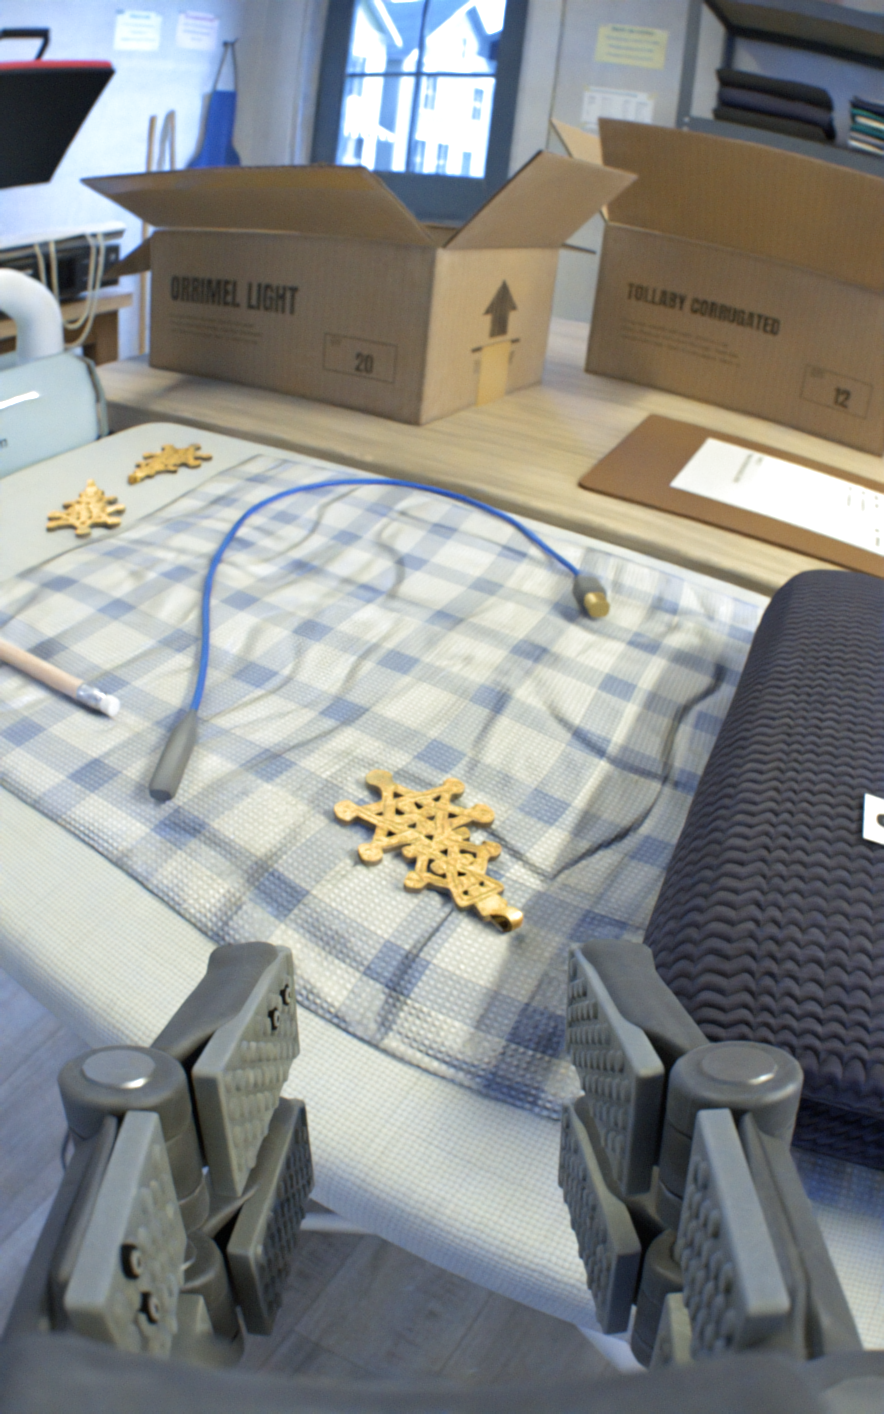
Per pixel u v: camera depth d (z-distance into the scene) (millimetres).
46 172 1651
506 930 224
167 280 653
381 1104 178
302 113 2511
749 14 1586
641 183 669
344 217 518
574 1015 126
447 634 356
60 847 231
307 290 590
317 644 339
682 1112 82
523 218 560
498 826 262
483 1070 187
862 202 570
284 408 612
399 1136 171
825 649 269
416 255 535
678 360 770
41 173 1640
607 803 276
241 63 2386
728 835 199
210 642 332
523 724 308
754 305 711
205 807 253
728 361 748
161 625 339
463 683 326
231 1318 85
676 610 395
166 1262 64
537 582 404
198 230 615
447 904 232
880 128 1458
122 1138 71
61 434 521
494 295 615
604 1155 114
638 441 618
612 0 1869
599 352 801
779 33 1692
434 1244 154
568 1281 143
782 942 164
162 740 277
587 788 281
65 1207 61
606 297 770
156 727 283
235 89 2404
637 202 693
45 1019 1082
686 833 216
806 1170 163
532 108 2152
